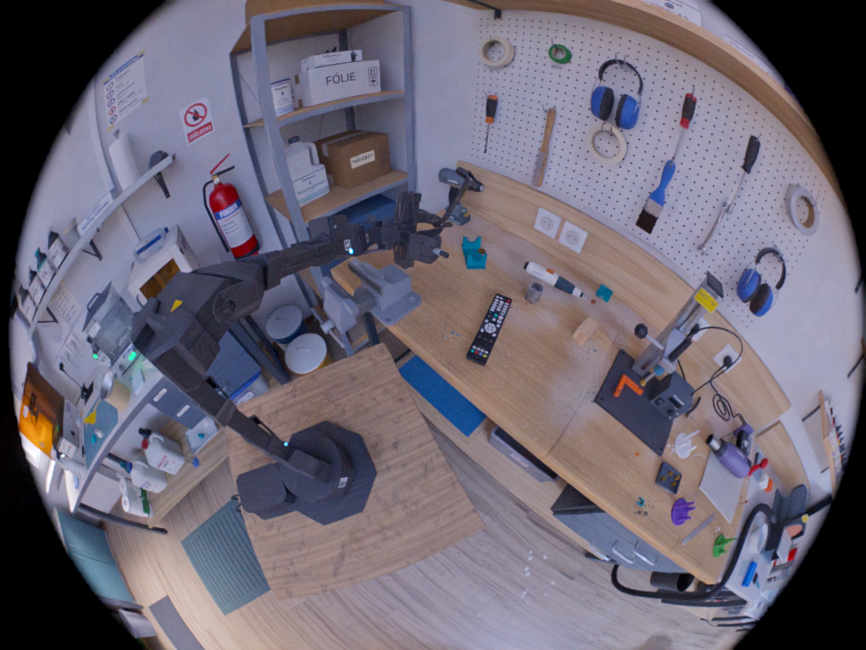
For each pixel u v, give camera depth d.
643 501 0.405
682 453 0.454
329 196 0.975
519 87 0.546
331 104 0.623
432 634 0.736
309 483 0.382
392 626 0.757
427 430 0.530
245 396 1.157
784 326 0.284
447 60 0.618
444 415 1.240
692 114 0.250
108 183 0.313
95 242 0.381
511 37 0.421
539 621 0.746
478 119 0.719
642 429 0.503
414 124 0.932
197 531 0.868
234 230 0.911
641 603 0.659
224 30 0.274
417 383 1.335
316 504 0.419
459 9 0.417
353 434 0.510
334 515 0.411
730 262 0.392
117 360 0.501
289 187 0.729
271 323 1.419
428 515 0.429
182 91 0.371
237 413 0.211
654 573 0.755
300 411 0.540
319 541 0.382
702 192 0.370
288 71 0.678
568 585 0.861
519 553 1.009
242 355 0.855
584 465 0.478
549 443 0.512
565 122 0.541
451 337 0.668
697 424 0.500
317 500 0.377
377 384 0.588
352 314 0.567
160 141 0.449
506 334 0.676
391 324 0.680
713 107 0.195
